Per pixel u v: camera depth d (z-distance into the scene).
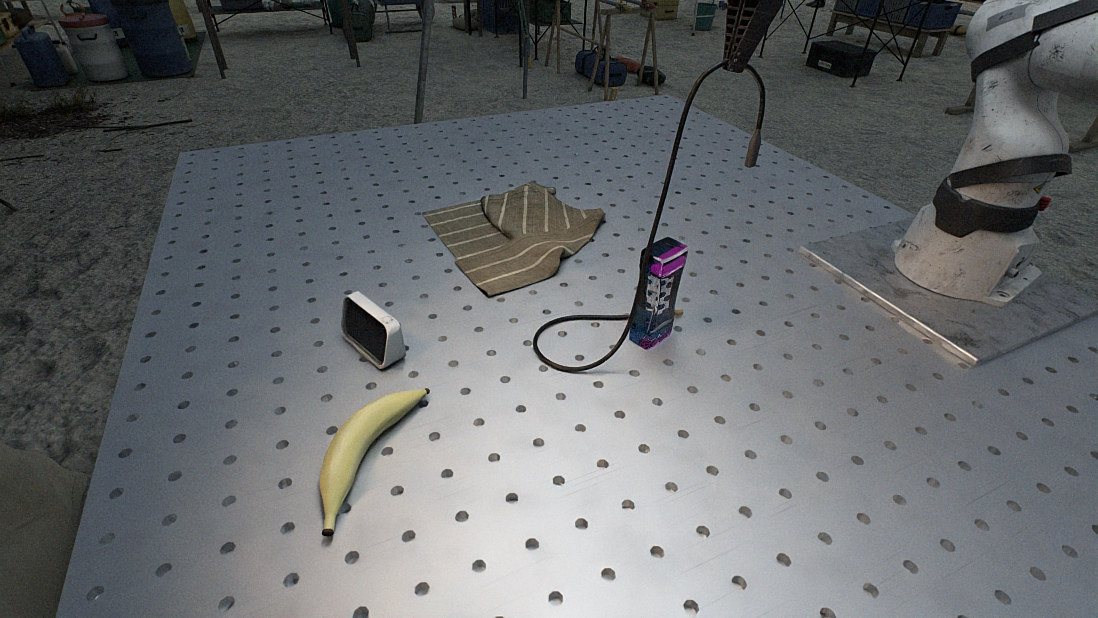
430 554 0.470
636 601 0.442
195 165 1.128
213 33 4.553
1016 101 0.672
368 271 0.821
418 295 0.775
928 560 0.474
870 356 0.690
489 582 0.451
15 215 2.549
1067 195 2.992
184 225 0.923
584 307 0.760
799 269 0.852
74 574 0.447
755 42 0.517
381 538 0.480
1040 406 0.625
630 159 1.201
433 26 6.510
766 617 0.433
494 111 3.935
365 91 4.277
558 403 0.614
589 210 0.996
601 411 0.606
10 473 1.111
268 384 0.628
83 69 4.320
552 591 0.447
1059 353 0.702
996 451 0.576
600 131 1.343
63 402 1.621
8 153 3.153
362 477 0.530
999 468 0.554
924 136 3.720
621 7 3.936
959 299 0.774
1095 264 2.399
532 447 0.564
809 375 0.660
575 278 0.818
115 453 0.546
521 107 4.024
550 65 5.073
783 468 0.549
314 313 0.736
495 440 0.570
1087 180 3.172
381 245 0.883
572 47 5.722
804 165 1.197
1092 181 3.162
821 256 0.861
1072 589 0.454
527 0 4.764
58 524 1.239
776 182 1.119
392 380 0.638
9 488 1.108
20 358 1.769
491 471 0.539
